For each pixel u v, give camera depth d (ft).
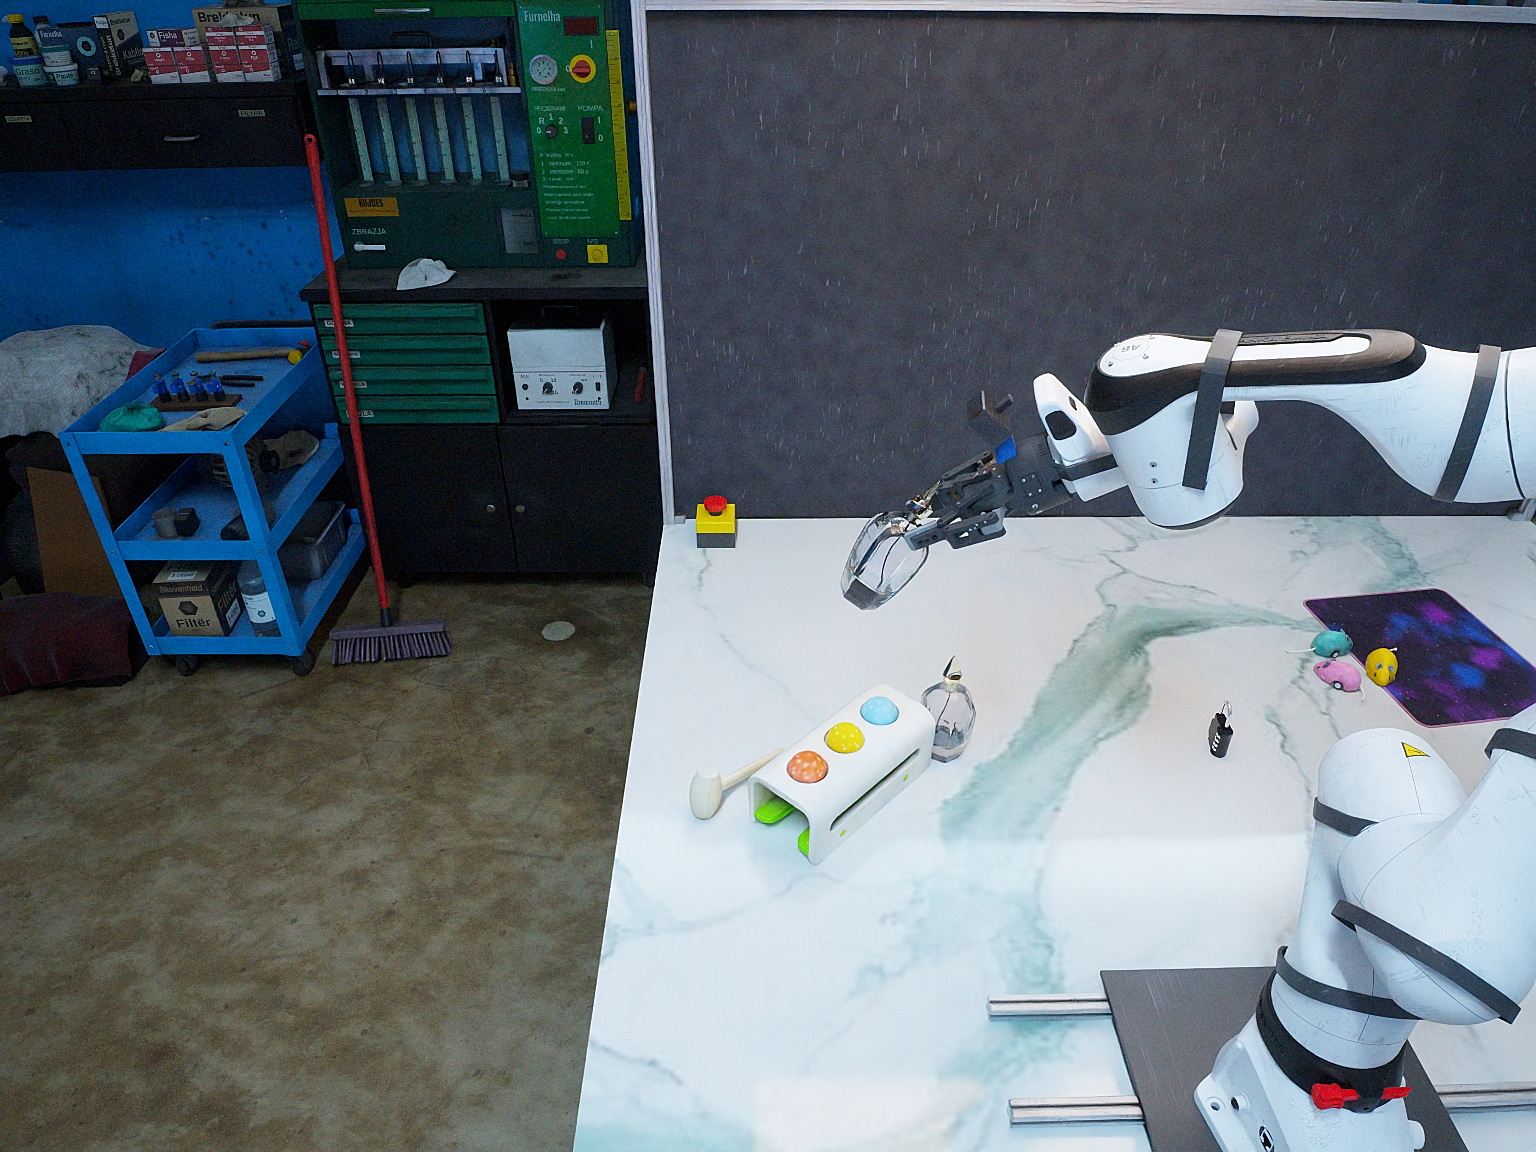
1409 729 4.747
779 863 4.101
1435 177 5.255
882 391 5.912
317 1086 5.814
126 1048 5.987
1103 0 4.738
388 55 7.892
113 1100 5.719
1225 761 4.577
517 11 7.525
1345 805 2.660
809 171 5.227
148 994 6.293
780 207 5.335
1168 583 5.762
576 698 8.671
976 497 3.436
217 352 8.943
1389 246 5.463
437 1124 5.640
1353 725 4.772
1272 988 2.990
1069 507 6.355
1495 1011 2.242
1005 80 5.007
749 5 4.738
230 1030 6.099
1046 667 5.138
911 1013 3.546
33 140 8.902
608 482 9.126
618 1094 3.301
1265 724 4.781
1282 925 3.840
